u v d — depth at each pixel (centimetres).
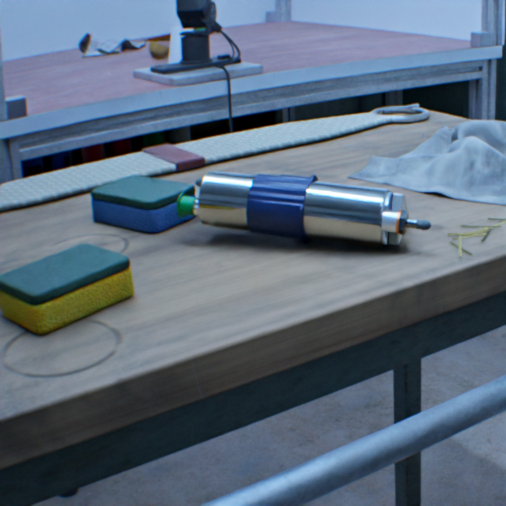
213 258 73.1
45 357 55.6
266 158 104.4
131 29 249.2
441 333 75.7
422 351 74.7
